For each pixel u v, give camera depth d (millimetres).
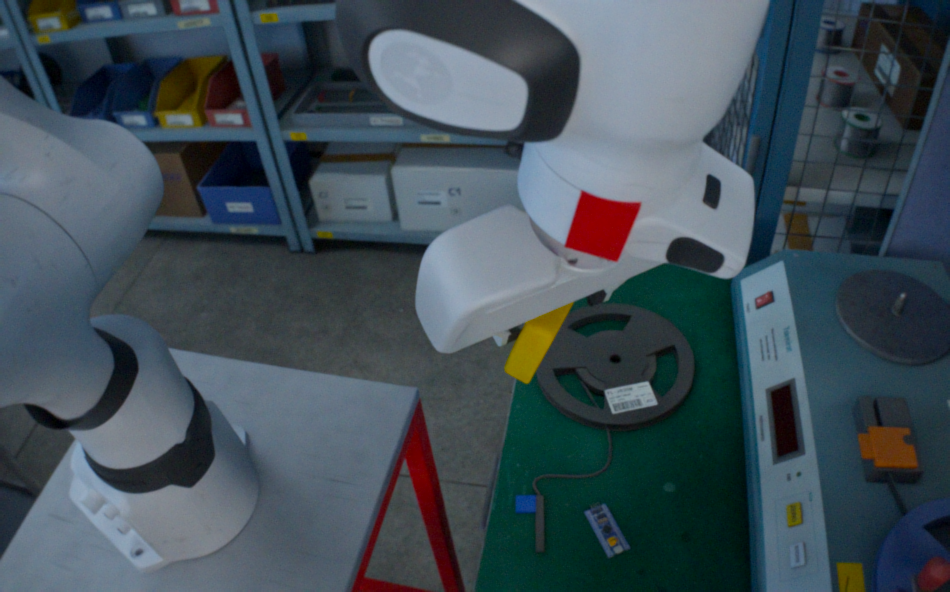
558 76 266
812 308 723
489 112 285
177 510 591
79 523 655
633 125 281
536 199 356
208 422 606
